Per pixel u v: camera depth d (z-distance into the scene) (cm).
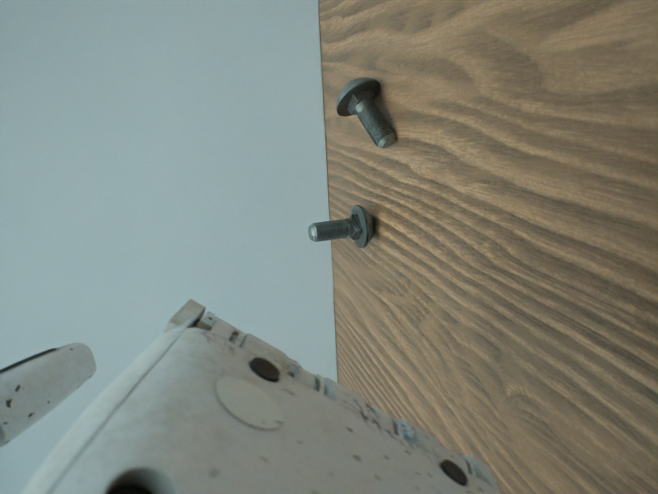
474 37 17.7
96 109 31.6
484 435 21.0
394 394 31.2
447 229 21.8
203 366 6.1
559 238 15.0
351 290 37.0
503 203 17.6
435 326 24.3
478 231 19.4
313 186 38.6
